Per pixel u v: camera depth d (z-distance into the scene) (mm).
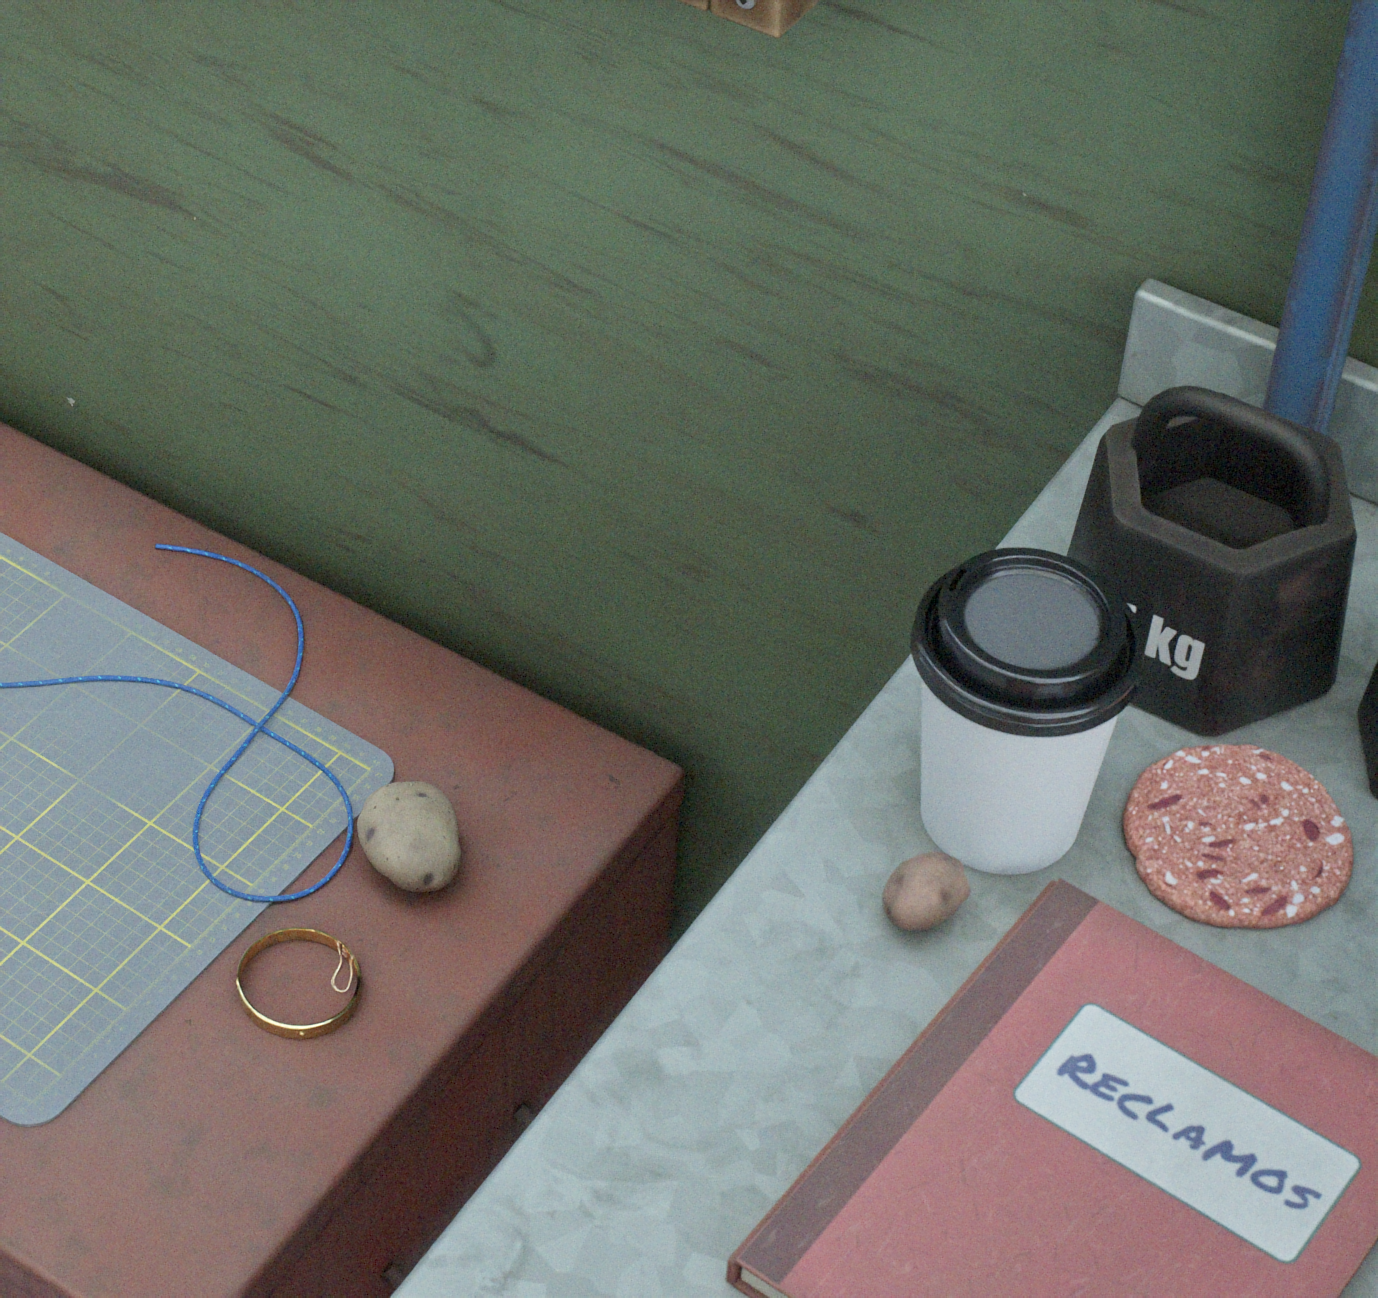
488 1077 1673
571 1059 1773
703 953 1187
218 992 1627
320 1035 1606
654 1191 1110
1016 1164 1097
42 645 1807
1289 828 1217
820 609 1636
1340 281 1281
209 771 1735
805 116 1456
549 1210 1105
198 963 1638
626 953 1781
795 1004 1169
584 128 1546
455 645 1842
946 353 1485
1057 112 1369
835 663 1652
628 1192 1110
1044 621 1166
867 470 1560
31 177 1837
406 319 1706
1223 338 1358
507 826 1706
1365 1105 1113
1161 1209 1083
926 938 1191
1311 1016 1162
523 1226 1100
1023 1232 1077
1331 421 1348
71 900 1670
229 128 1706
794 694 1686
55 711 1769
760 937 1192
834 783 1248
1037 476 1494
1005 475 1506
